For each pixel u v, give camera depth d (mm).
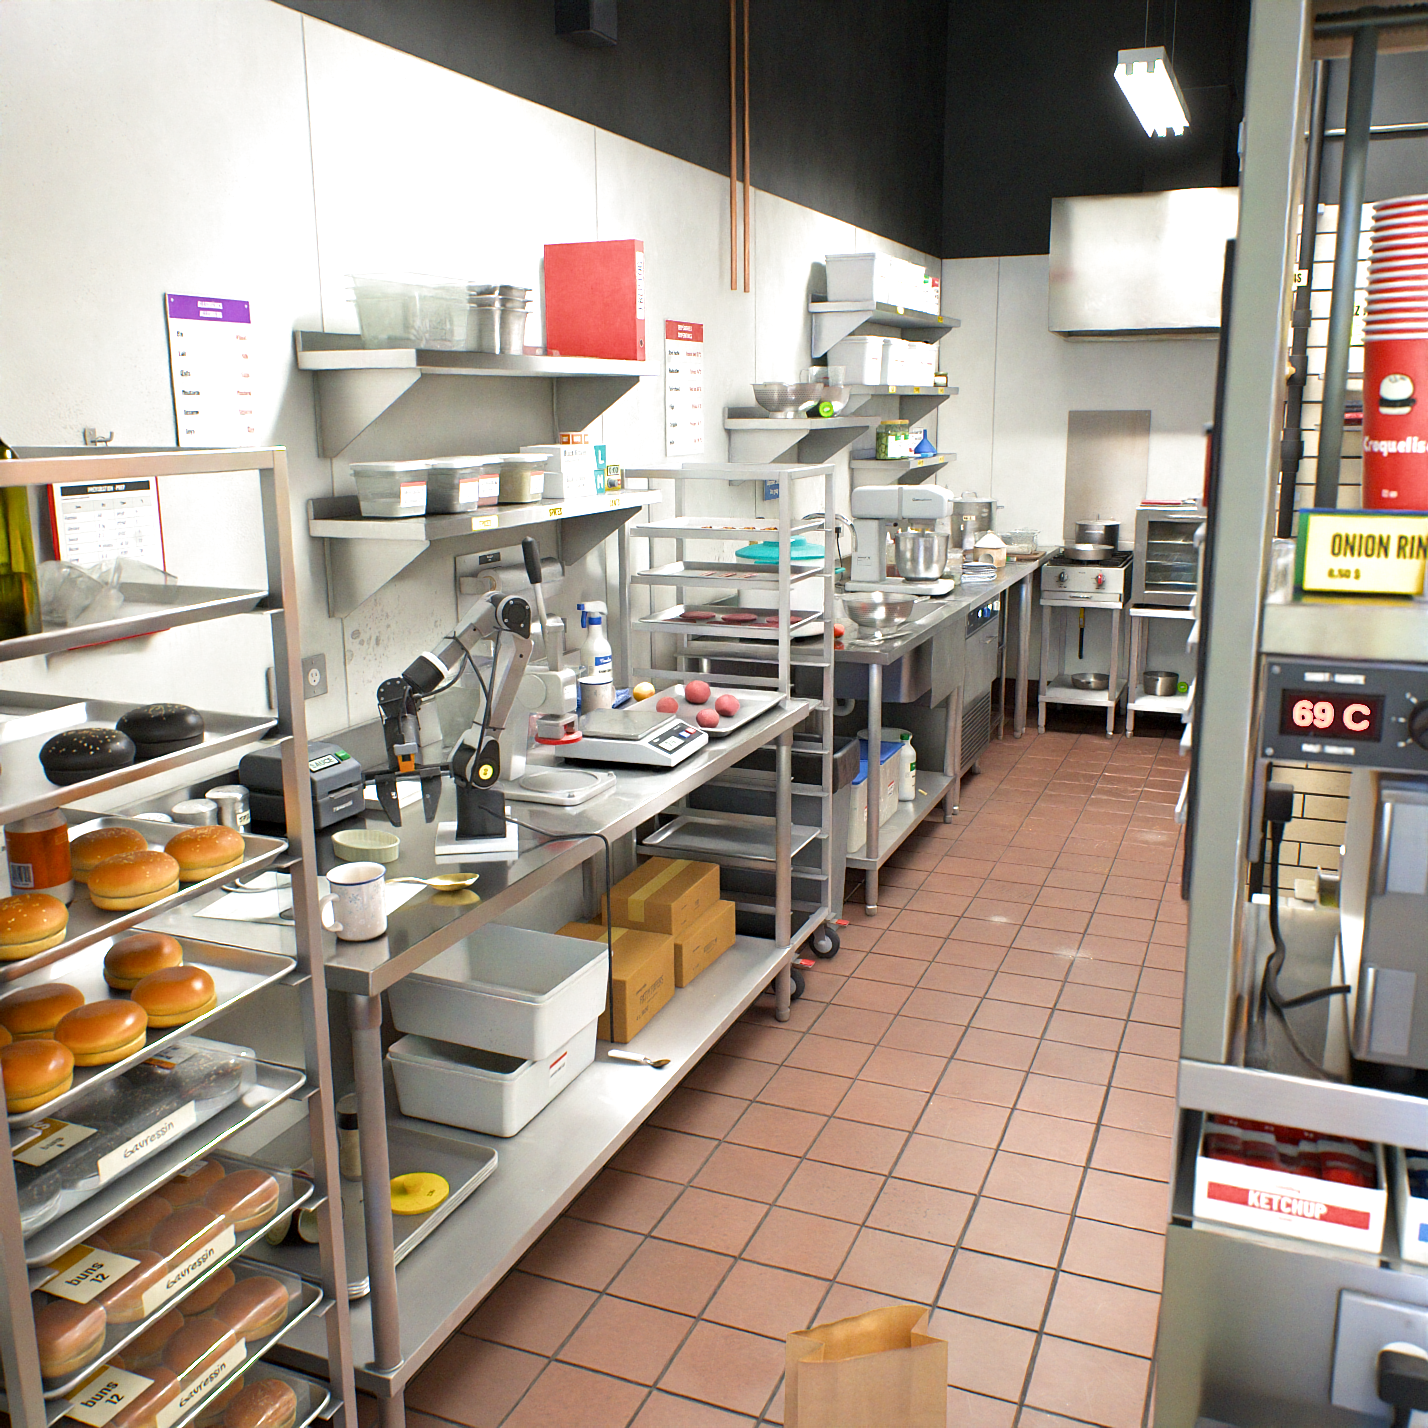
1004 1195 2952
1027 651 6934
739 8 4602
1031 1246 2773
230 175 2508
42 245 2148
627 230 3974
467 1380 2404
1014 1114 3285
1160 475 7157
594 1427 2291
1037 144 7064
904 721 5717
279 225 2636
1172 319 6316
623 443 4053
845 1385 1920
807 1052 3606
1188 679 7309
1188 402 7034
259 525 2648
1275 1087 894
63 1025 1578
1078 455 7290
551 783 2800
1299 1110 891
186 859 1682
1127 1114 3282
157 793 2445
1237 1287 931
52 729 1794
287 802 1791
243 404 2575
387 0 2886
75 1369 1550
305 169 2692
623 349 3476
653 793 2781
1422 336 966
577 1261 2735
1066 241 6391
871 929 4443
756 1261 2733
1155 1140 3166
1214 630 852
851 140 5804
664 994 3374
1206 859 882
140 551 2342
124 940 1817
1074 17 6879
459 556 3282
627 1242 2796
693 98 4320
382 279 2942
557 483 3318
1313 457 3360
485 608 2395
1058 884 4843
